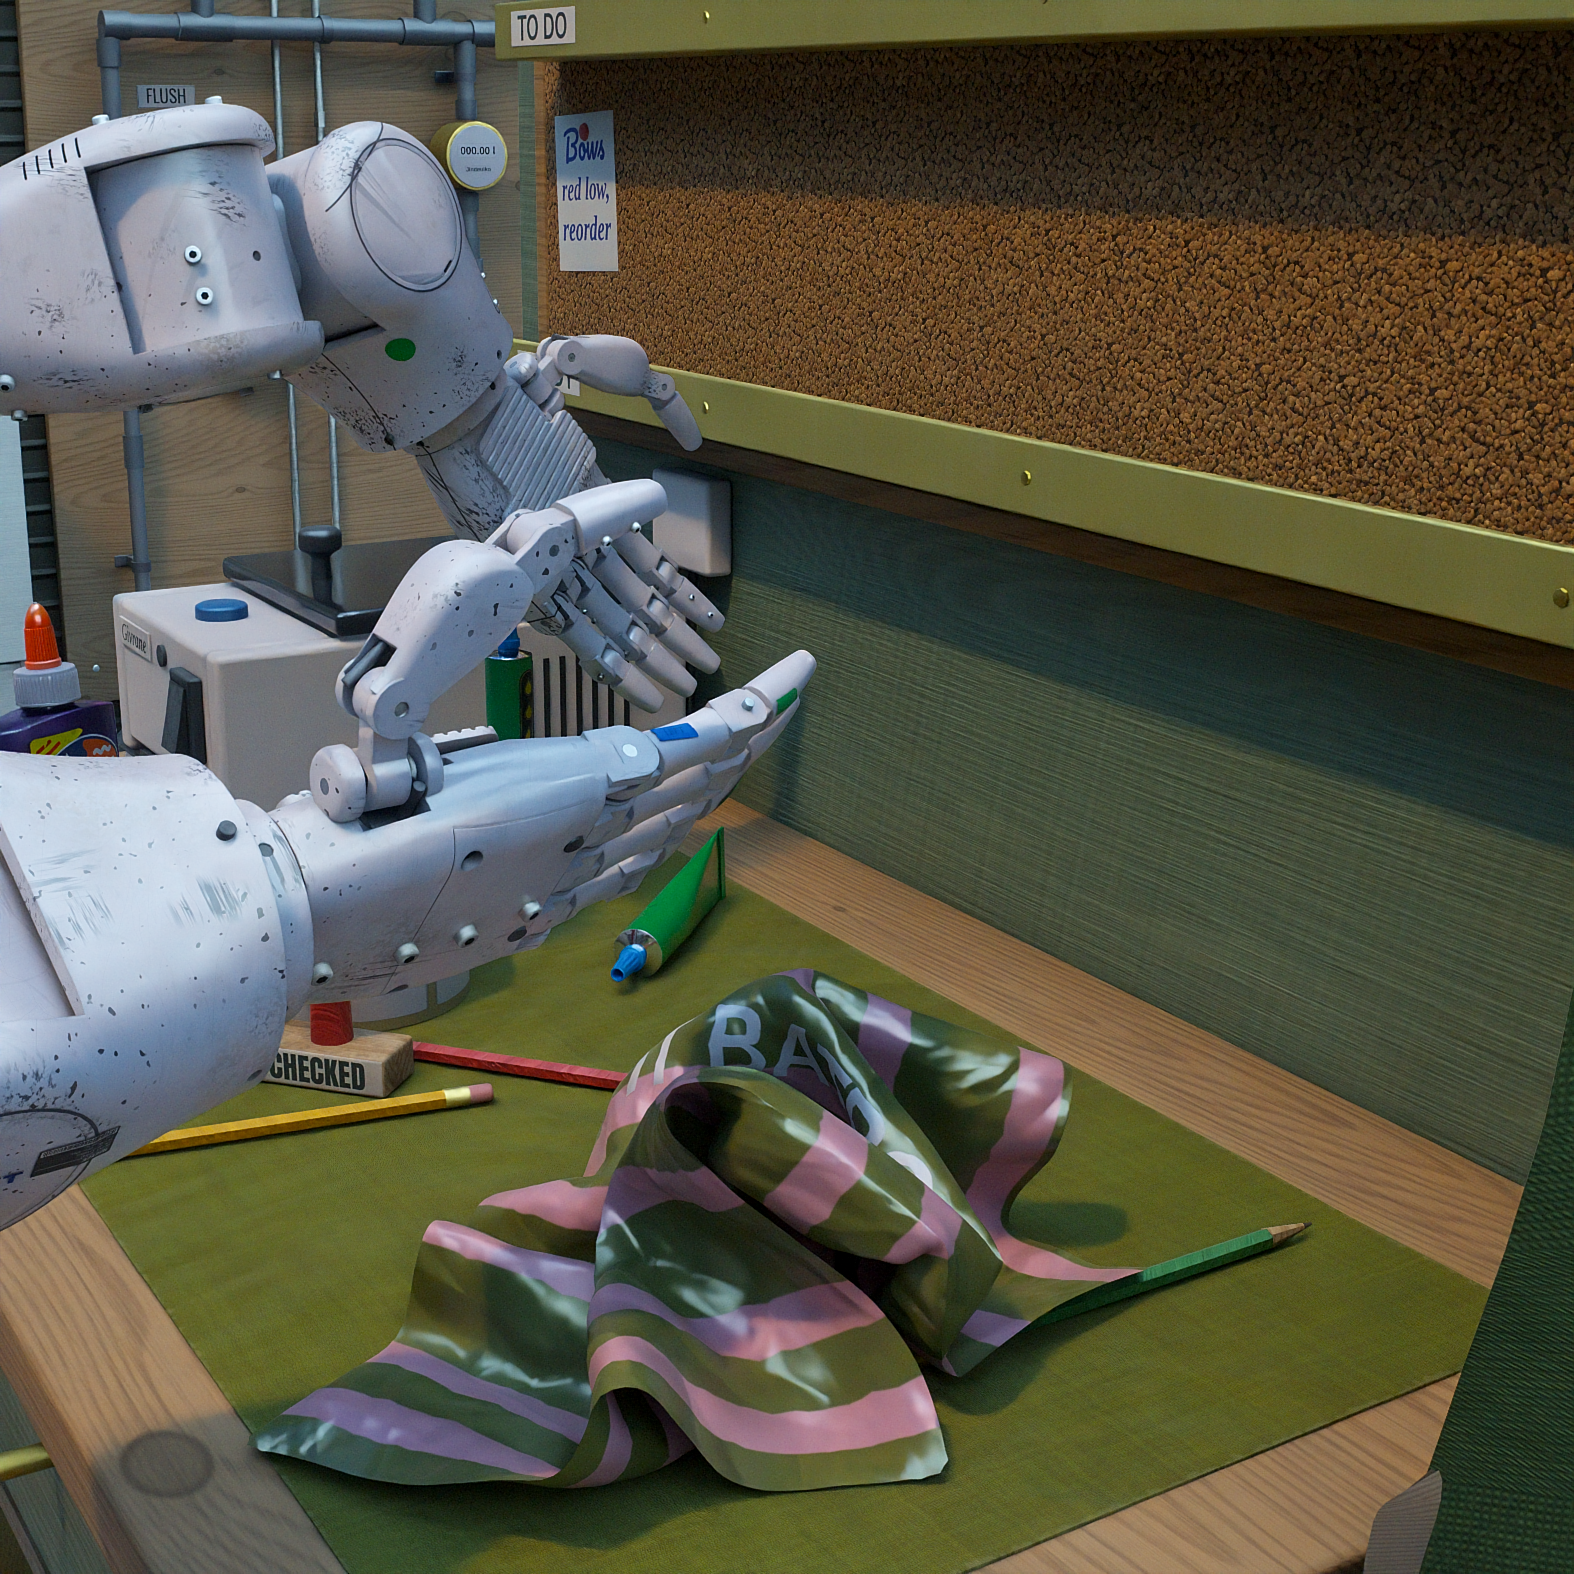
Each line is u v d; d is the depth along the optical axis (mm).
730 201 1107
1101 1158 784
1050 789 967
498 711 1035
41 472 3069
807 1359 623
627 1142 682
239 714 1038
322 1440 595
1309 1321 677
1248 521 774
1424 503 757
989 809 1007
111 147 778
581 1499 585
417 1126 802
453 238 874
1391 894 805
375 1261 707
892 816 1075
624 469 1255
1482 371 728
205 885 484
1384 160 750
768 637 1148
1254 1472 602
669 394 1003
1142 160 851
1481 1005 776
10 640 2474
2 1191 463
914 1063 689
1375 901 812
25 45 2897
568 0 1136
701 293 1144
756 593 1152
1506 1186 767
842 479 1057
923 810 1052
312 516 3273
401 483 3335
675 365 1177
